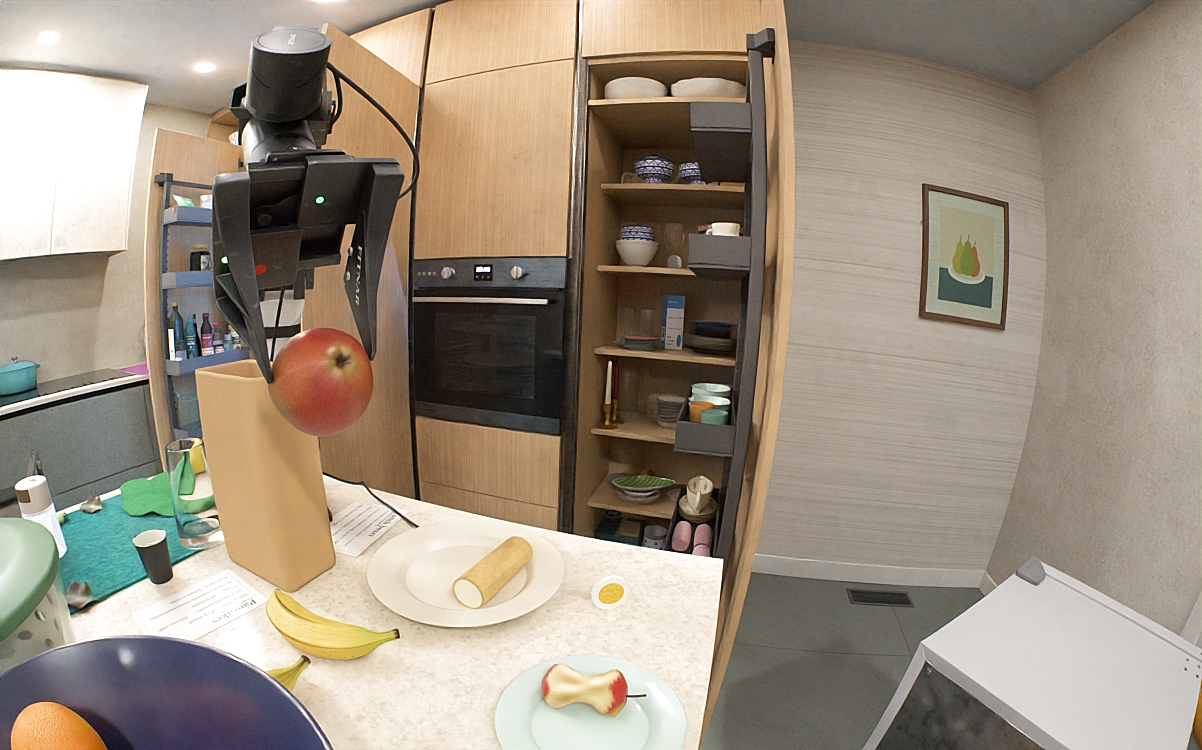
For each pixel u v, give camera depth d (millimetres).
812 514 1995
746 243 876
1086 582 936
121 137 1423
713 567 577
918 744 420
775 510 2050
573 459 1663
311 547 492
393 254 1592
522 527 675
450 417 1767
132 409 1630
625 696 331
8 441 984
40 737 90
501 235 1561
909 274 1659
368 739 292
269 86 226
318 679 346
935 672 429
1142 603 601
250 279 229
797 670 1443
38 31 586
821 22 1382
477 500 1804
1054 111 1064
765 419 904
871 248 1697
